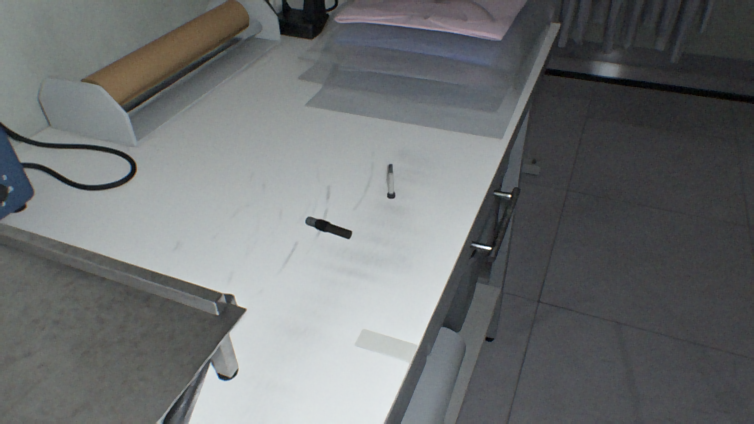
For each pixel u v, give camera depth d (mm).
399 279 545
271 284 545
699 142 2354
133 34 950
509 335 1590
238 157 726
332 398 444
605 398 1425
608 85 2788
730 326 1593
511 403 1421
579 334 1586
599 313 1643
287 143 749
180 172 702
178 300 429
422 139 748
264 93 868
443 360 1146
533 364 1511
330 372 463
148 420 354
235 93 870
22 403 366
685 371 1480
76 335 409
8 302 437
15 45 766
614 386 1451
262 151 735
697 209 2007
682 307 1652
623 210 2014
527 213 2017
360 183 673
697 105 2603
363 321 505
